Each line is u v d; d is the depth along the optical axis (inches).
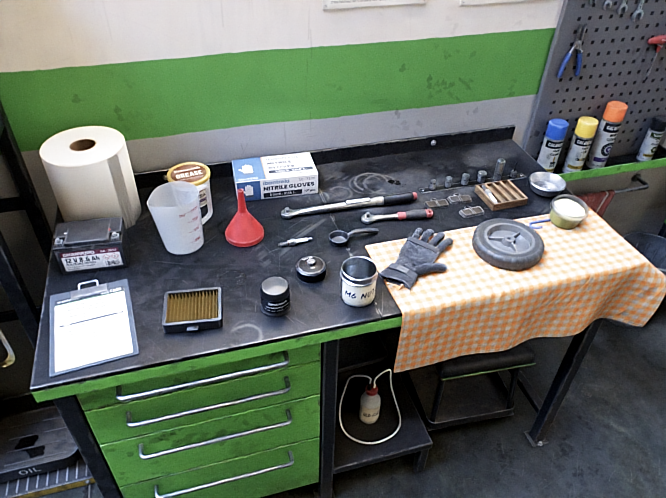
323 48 59.15
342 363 77.51
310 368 51.83
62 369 42.84
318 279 51.18
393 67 62.90
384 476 73.23
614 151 80.47
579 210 58.33
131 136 59.23
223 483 57.21
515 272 53.03
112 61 53.92
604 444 77.60
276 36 56.93
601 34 67.08
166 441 52.60
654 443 77.90
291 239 55.24
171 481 57.18
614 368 88.03
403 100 66.00
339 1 56.34
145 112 58.03
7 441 74.08
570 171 76.24
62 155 51.68
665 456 76.39
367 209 60.61
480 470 74.18
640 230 95.84
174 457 54.63
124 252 51.33
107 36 52.39
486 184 63.35
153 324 46.93
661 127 76.28
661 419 80.95
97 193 52.65
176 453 54.30
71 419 46.84
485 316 52.10
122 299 48.83
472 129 71.67
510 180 65.87
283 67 59.22
